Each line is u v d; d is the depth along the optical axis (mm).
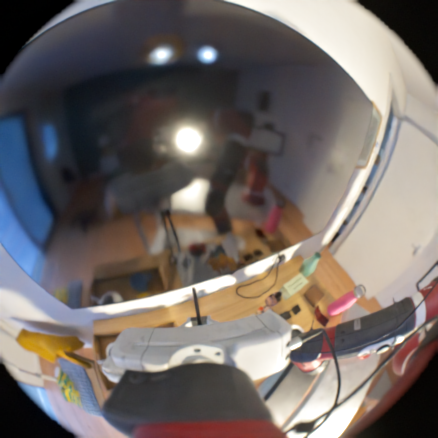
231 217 283
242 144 196
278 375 724
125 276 273
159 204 207
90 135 114
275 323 140
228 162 207
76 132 103
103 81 85
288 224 395
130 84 100
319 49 110
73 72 59
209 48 99
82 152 119
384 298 1119
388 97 295
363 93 187
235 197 255
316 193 360
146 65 93
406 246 786
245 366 100
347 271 1625
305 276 755
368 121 260
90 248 198
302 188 318
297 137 220
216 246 323
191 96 134
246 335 136
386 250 1055
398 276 954
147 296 357
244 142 195
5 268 143
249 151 208
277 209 327
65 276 204
